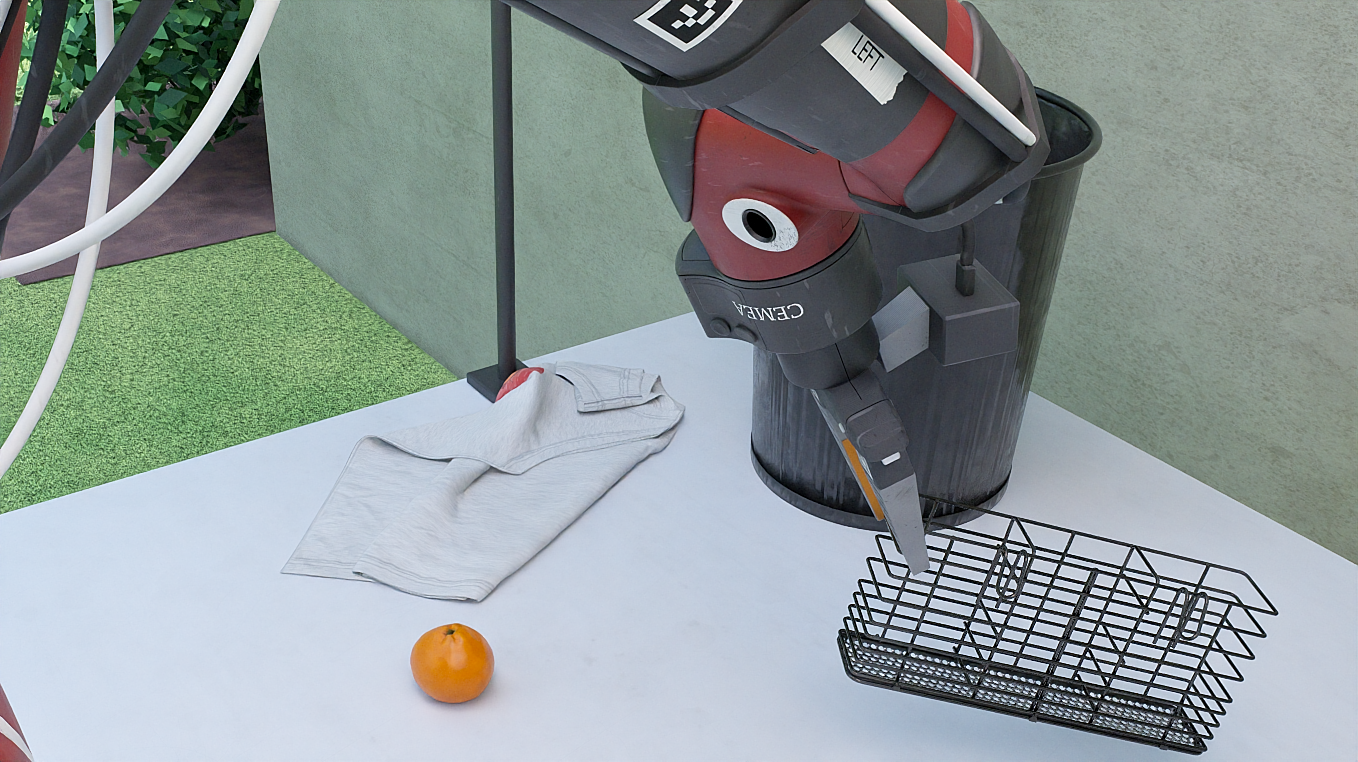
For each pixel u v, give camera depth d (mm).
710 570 1192
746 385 1472
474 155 2914
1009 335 809
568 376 1427
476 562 1178
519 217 2835
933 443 1205
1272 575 1218
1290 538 1268
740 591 1168
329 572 1164
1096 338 1777
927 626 1139
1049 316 1828
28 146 476
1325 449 1568
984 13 1782
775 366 1239
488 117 2828
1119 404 1776
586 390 1415
